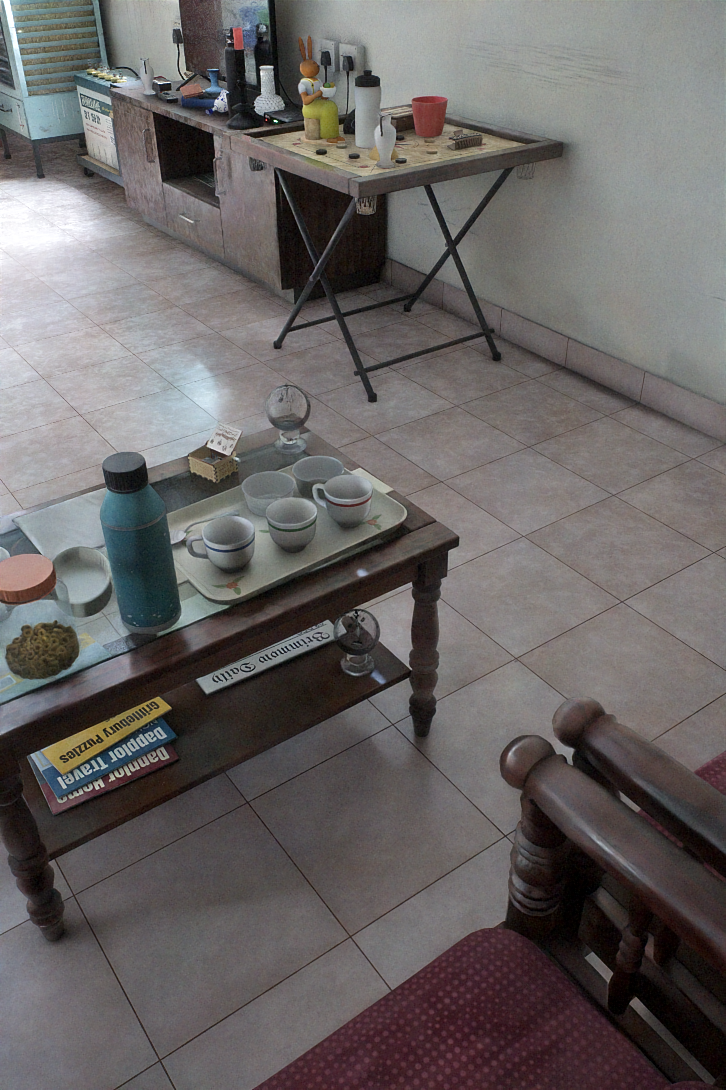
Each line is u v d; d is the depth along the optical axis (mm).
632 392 2781
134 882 1467
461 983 848
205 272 3735
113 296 3532
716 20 2190
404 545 1434
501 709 1762
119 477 1143
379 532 1426
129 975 1343
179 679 1287
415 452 2550
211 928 1401
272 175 3142
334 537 1446
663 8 2289
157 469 1628
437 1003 833
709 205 2371
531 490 2386
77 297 3528
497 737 1705
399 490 2393
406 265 3484
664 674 1833
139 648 1249
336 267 3448
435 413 2733
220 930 1398
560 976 858
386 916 1414
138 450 2577
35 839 1258
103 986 1330
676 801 805
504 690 1802
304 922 1407
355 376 2942
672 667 1849
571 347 2922
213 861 1497
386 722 1738
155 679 1225
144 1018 1292
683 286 2518
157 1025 1284
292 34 3569
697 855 824
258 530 1464
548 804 823
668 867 744
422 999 838
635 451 2540
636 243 2596
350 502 1419
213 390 2873
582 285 2811
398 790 1608
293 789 1613
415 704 1656
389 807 1579
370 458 2527
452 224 3195
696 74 2278
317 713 1551
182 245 4014
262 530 1464
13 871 1282
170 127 3785
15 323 3328
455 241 3023
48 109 4811
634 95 2439
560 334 2945
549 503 2336
